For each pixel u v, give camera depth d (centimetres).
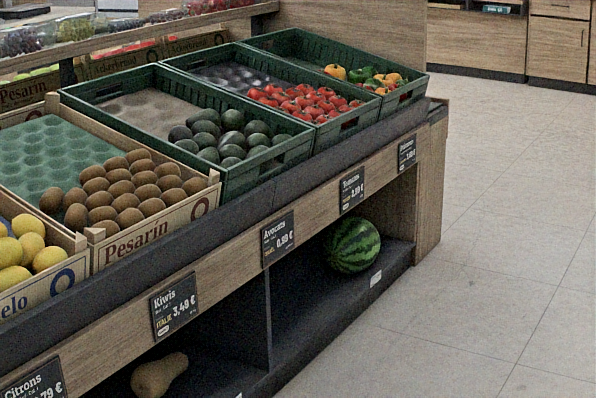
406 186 280.3
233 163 172.0
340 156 211.9
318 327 227.1
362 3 269.1
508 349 232.9
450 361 227.9
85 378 134.1
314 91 225.6
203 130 187.4
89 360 134.5
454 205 353.4
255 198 176.2
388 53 270.0
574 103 550.9
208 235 163.3
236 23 302.1
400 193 282.7
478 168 404.8
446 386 215.1
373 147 232.5
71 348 129.7
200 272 161.9
